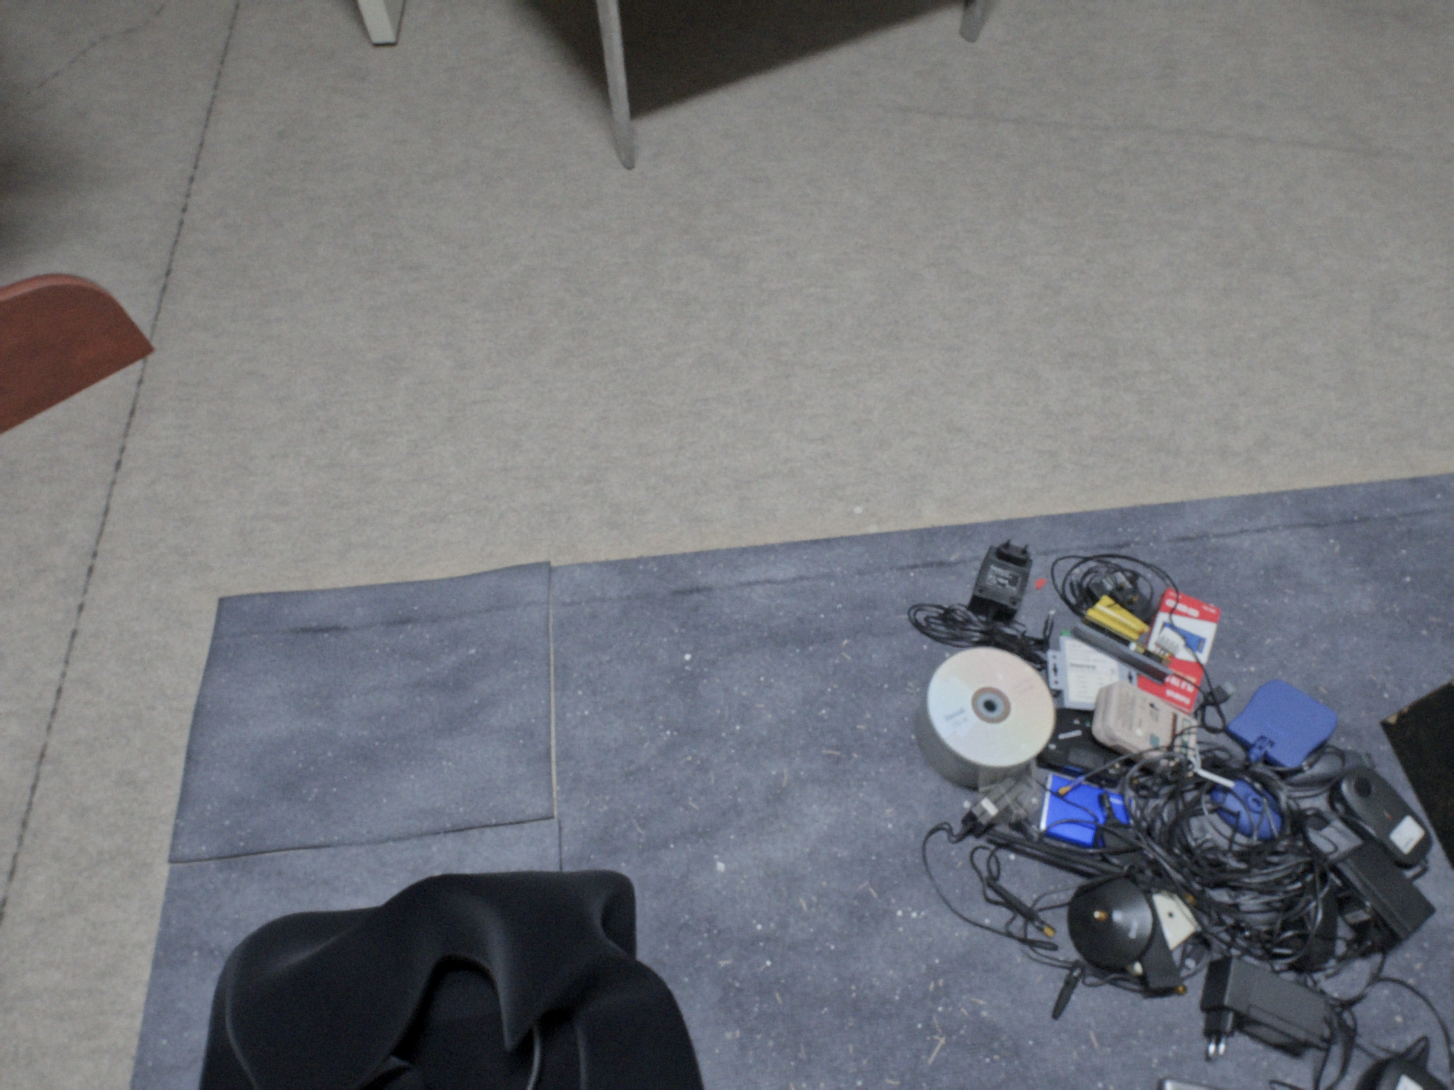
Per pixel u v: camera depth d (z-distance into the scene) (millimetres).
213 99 1507
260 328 1255
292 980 730
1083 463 1143
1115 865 861
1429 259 1323
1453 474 1128
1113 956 819
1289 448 1155
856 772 941
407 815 916
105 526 1096
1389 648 1011
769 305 1277
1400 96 1514
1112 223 1361
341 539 1087
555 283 1298
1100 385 1206
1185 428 1170
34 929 871
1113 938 820
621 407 1187
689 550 1080
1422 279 1303
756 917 871
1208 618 1005
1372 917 814
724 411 1184
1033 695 905
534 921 742
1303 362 1226
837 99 1509
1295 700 958
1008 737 884
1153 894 864
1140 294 1288
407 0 1652
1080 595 1044
